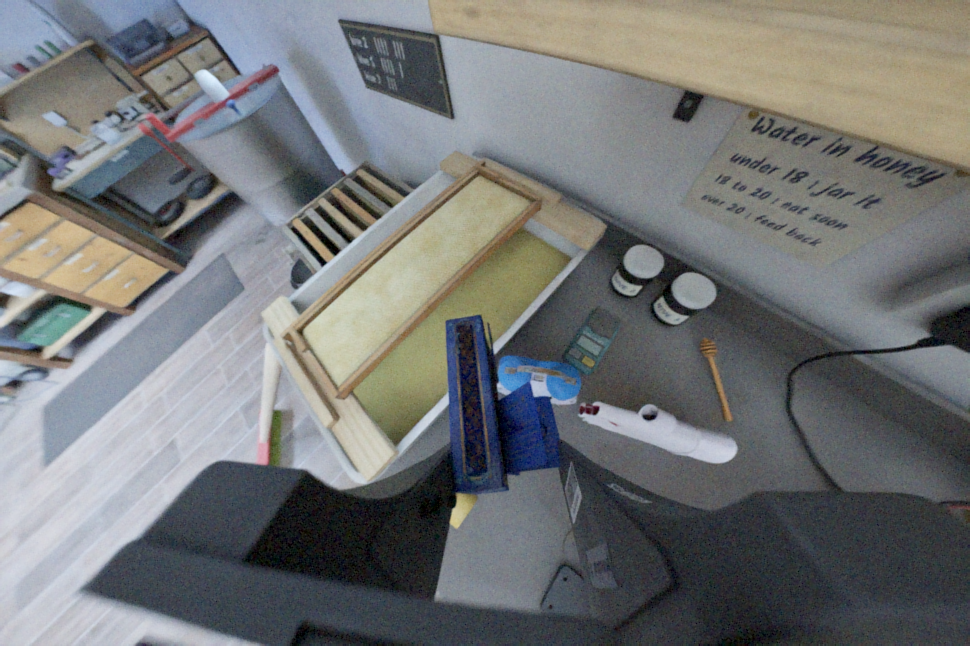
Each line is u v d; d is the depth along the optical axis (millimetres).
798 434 359
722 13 68
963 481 304
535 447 113
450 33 133
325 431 373
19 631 1188
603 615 73
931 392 310
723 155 310
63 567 1286
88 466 1518
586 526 87
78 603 1199
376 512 55
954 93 52
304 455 1326
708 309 455
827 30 58
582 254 419
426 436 452
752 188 311
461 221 425
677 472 369
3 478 1594
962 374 277
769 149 275
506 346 493
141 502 1365
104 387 1759
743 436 371
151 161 2002
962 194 203
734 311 418
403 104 724
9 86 1337
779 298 378
